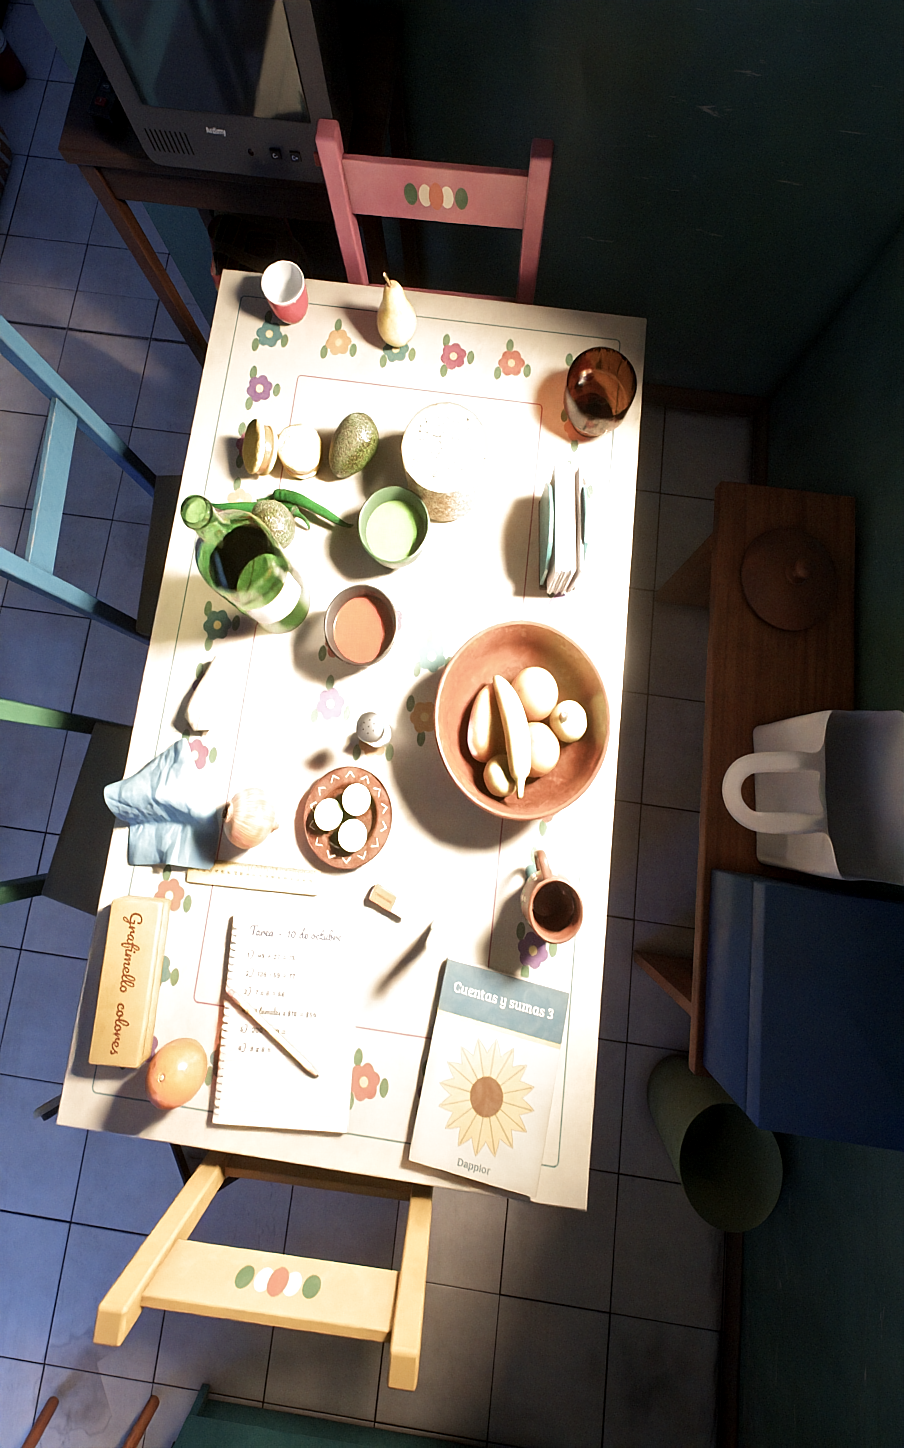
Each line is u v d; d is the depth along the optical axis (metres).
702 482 1.633
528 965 0.721
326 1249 1.350
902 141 0.982
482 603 0.793
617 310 1.388
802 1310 1.067
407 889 0.736
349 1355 1.317
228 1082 0.695
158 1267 0.576
